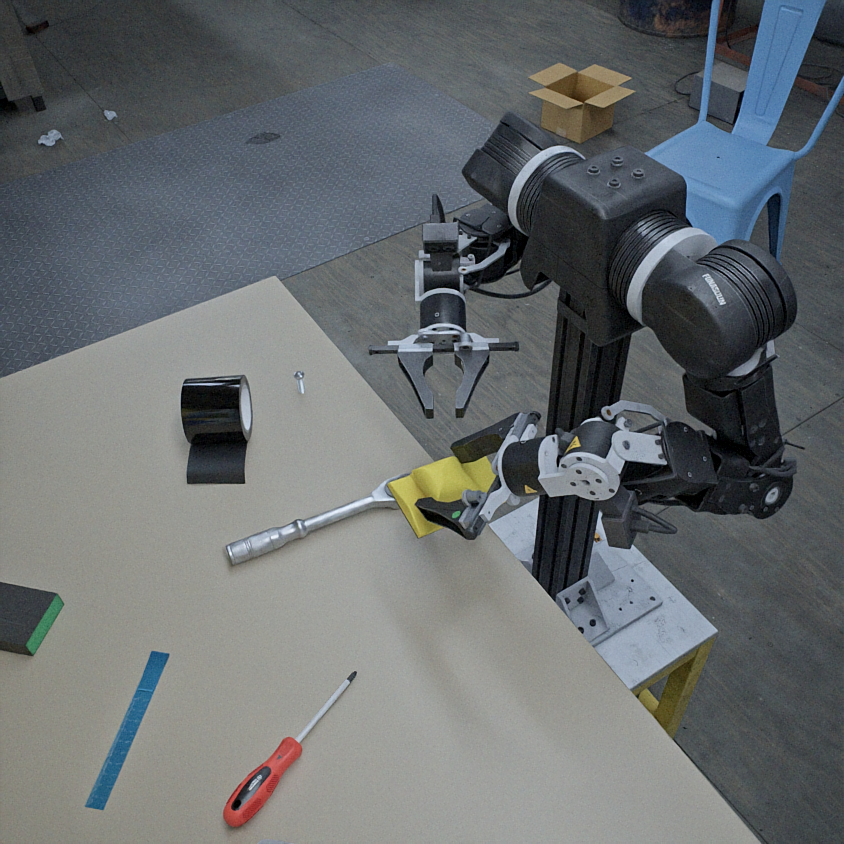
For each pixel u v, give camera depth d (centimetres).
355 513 107.5
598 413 102.3
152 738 89.1
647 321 80.5
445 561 103.2
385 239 293.7
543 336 254.0
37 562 105.6
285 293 142.4
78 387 128.1
